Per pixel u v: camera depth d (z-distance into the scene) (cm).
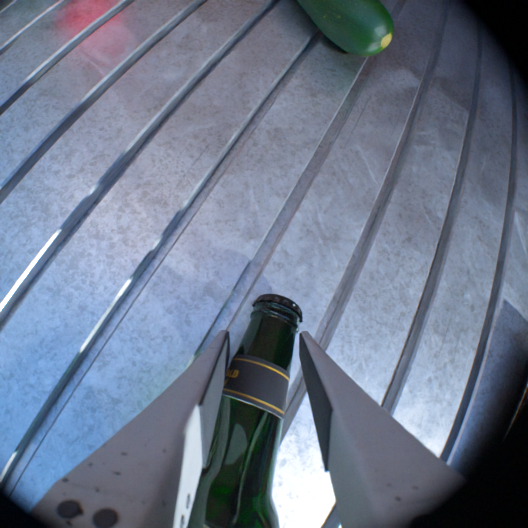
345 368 17.0
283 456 15.2
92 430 14.6
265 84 23.0
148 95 21.5
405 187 21.4
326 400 8.3
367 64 26.9
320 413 9.0
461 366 17.7
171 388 9.1
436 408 16.7
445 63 27.1
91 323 16.3
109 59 22.3
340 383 9.1
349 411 7.5
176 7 25.0
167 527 5.1
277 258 18.7
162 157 20.0
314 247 19.2
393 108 23.8
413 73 25.7
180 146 20.4
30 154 19.2
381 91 24.3
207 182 21.1
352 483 5.6
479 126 24.7
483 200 22.0
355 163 21.6
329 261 19.0
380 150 22.2
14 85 20.8
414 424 16.3
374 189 21.0
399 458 5.5
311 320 17.7
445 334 18.3
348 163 21.5
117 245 17.8
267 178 20.4
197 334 16.8
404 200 21.1
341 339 17.5
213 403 10.1
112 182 20.4
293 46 24.8
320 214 19.9
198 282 17.7
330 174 21.0
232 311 18.5
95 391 15.3
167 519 5.1
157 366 16.0
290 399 17.3
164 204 19.0
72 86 21.2
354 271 19.7
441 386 17.2
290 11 26.5
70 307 16.5
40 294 16.5
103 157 19.6
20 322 15.9
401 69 25.7
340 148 21.8
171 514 5.4
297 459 15.2
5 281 16.4
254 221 19.3
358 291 18.6
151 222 18.5
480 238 20.9
